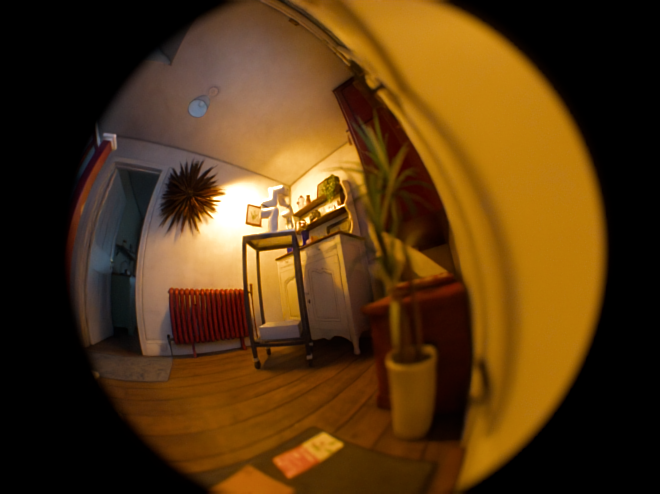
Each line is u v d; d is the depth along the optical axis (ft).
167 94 1.456
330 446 0.820
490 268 0.521
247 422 1.088
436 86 0.271
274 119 4.480
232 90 2.750
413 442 0.677
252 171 6.889
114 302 2.152
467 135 0.311
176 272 3.530
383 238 1.575
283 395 1.896
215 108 3.097
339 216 5.986
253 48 1.603
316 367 3.029
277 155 6.341
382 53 0.384
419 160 2.052
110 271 2.105
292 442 0.862
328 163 6.920
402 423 0.839
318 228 6.648
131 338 2.200
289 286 5.492
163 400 0.743
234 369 2.696
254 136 4.969
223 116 3.559
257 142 5.312
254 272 5.960
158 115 1.884
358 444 0.829
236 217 5.849
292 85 3.291
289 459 0.600
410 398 0.877
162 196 3.335
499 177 0.248
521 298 0.269
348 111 3.140
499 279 0.373
